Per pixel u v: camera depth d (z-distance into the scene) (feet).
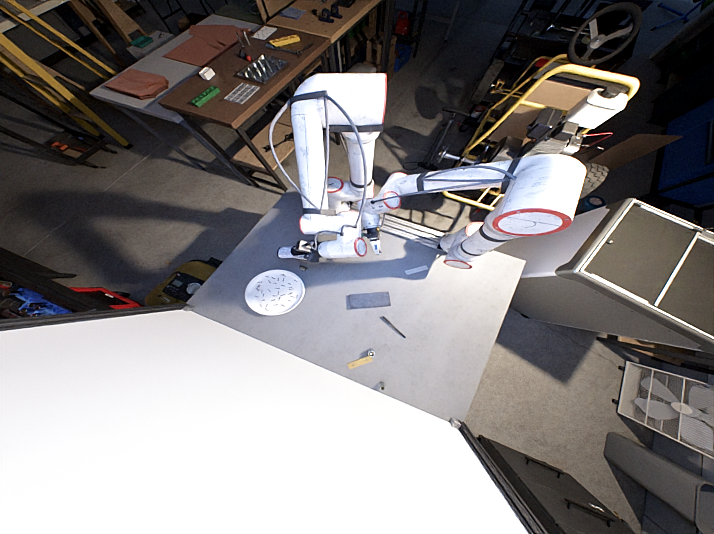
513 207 1.083
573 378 4.580
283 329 2.768
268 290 2.916
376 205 1.931
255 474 1.095
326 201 1.685
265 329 2.768
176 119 3.755
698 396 3.631
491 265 3.068
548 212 0.980
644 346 4.036
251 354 2.295
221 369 1.847
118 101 3.840
